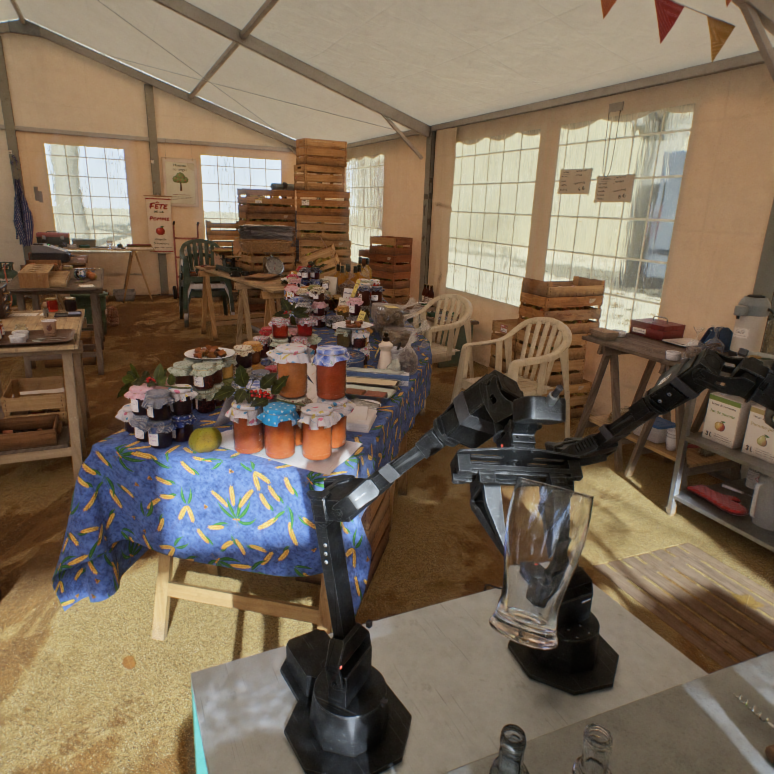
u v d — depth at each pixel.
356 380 2.498
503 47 4.088
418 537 2.840
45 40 8.198
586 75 4.121
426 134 6.435
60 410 3.453
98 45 8.018
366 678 1.046
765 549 2.859
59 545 2.694
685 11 3.104
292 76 6.375
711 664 2.122
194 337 6.758
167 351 6.105
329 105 6.965
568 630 1.187
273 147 9.636
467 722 1.071
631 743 0.814
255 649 2.106
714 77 3.511
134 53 7.719
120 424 4.122
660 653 1.256
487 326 5.856
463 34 4.078
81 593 2.027
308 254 5.814
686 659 1.243
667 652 1.260
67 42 8.219
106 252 9.147
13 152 8.338
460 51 4.370
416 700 1.113
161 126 8.996
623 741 0.816
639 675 1.195
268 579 2.491
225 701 1.098
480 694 1.132
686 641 2.227
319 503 0.902
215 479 1.782
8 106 8.186
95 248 8.488
